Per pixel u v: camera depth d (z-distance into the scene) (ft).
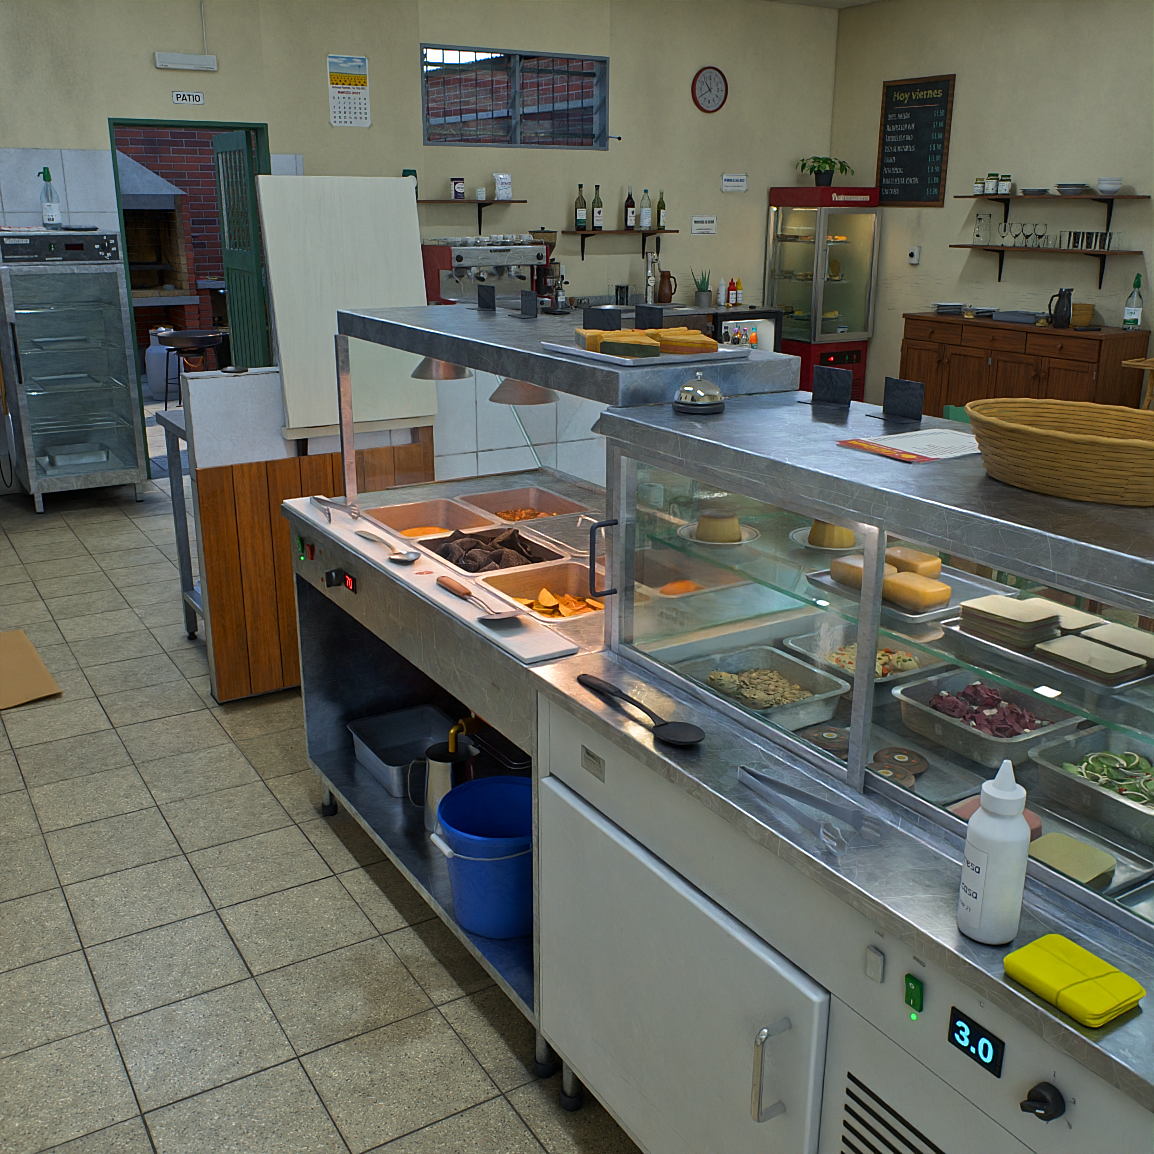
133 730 12.489
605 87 26.639
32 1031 7.976
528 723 6.748
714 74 27.955
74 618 15.812
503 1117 7.243
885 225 29.161
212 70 22.211
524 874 7.866
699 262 29.176
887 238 29.171
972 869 4.058
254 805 10.955
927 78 27.323
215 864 9.983
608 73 26.552
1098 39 23.662
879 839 4.724
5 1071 7.609
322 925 9.149
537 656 6.583
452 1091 7.453
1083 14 23.853
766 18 28.347
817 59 29.430
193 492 12.614
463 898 8.034
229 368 12.348
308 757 10.681
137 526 20.251
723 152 28.703
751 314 28.075
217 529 12.210
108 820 10.682
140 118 21.873
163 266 35.566
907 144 28.156
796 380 6.997
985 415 5.028
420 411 13.140
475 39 24.776
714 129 28.400
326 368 12.550
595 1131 7.136
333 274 12.496
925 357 26.736
